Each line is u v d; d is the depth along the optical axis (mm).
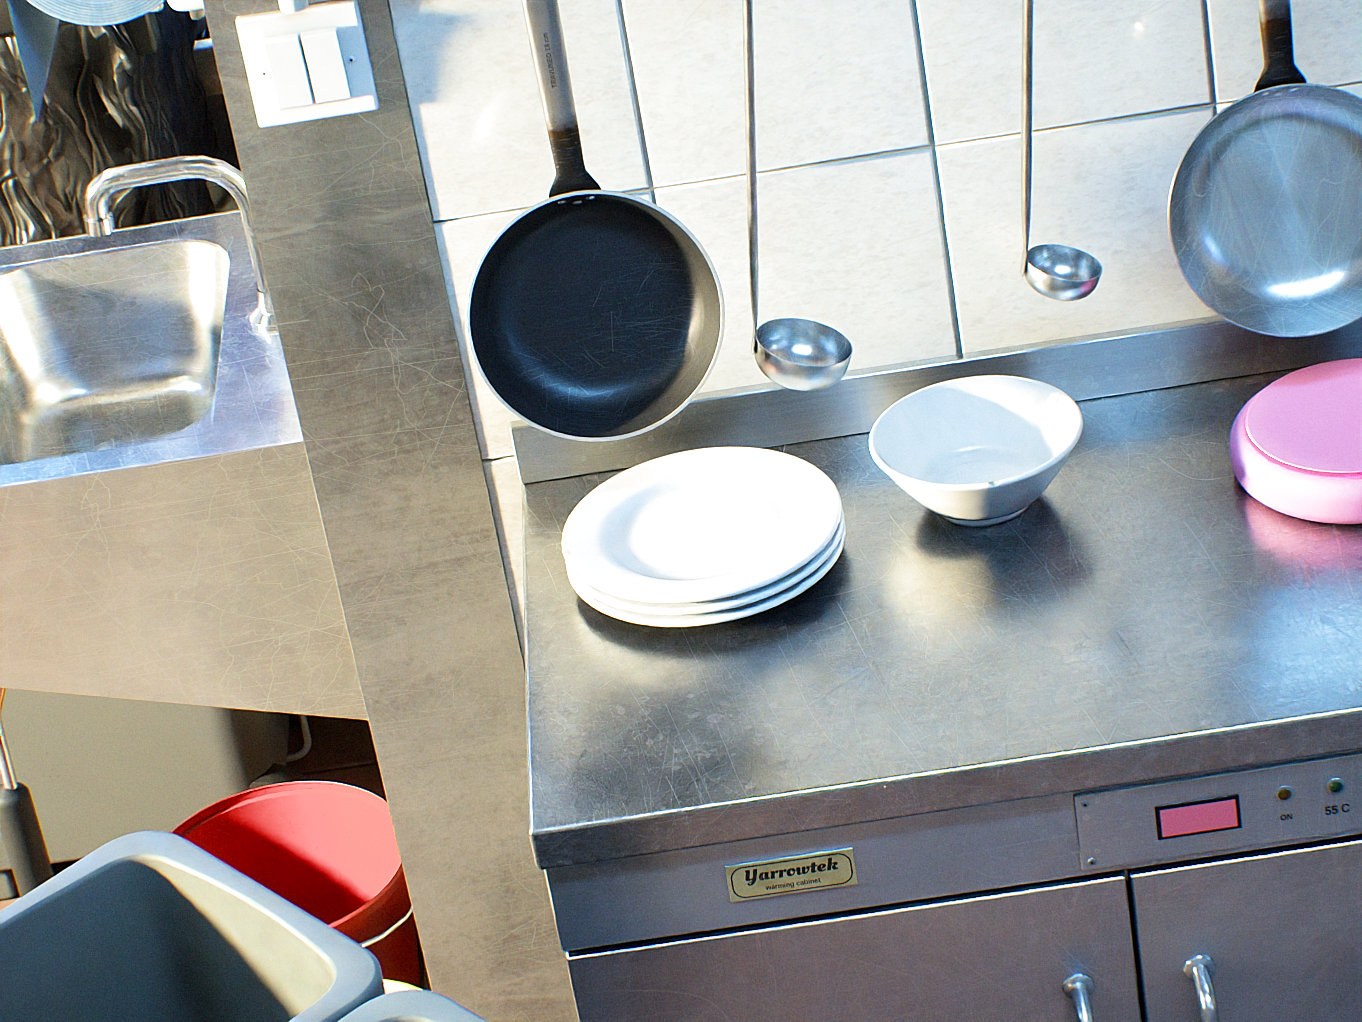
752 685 2726
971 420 2910
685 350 2836
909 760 2626
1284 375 2967
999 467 2886
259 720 4087
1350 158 2808
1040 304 2950
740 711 2702
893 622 2766
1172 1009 2733
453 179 2875
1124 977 2716
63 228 3697
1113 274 2939
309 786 3886
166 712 4037
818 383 2824
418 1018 2512
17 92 3630
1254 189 2814
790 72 2843
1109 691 2658
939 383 2910
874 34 2830
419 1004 2522
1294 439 2815
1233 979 2722
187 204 3762
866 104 2859
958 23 2828
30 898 2679
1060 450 2852
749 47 2715
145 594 3205
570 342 2841
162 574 3196
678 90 2846
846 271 2928
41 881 3454
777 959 2695
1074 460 2909
